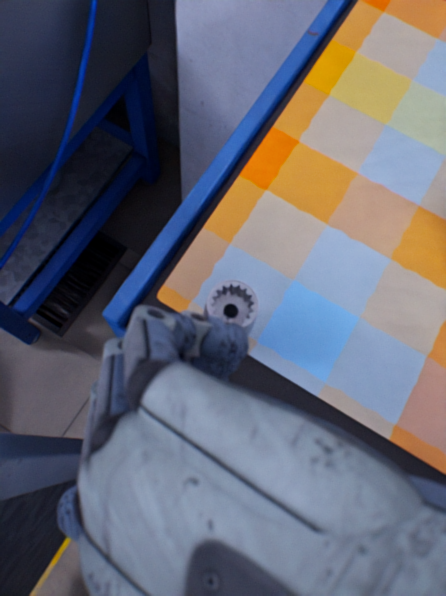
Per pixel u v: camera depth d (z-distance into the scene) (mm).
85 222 1147
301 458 77
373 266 307
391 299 301
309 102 344
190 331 131
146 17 851
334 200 321
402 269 308
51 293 1234
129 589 94
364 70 356
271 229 311
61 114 778
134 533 88
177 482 85
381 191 325
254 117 329
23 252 1102
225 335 137
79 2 680
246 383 280
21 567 686
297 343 289
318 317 295
